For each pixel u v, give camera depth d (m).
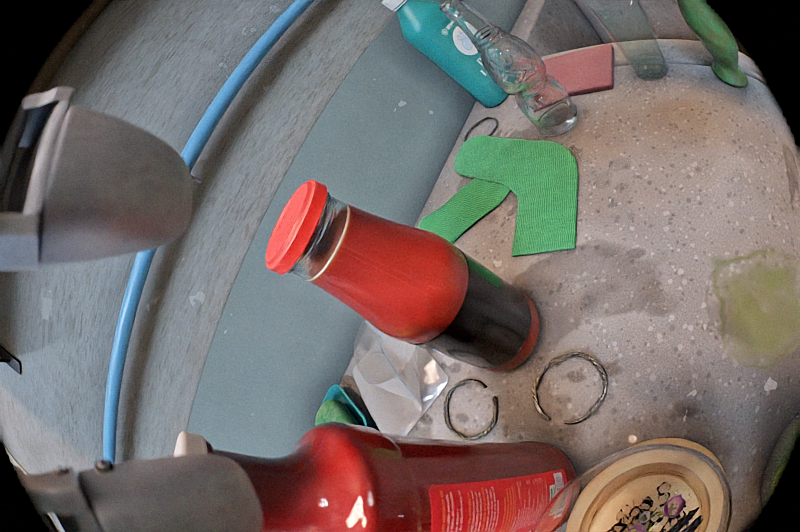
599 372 0.211
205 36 0.275
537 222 0.310
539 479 0.155
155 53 0.247
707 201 0.173
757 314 0.121
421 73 0.439
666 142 0.213
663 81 0.218
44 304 0.241
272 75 0.341
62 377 0.267
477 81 0.402
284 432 0.470
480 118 0.463
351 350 0.497
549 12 0.463
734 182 0.150
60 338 0.263
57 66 0.133
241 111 0.337
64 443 0.266
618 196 0.247
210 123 0.293
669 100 0.212
